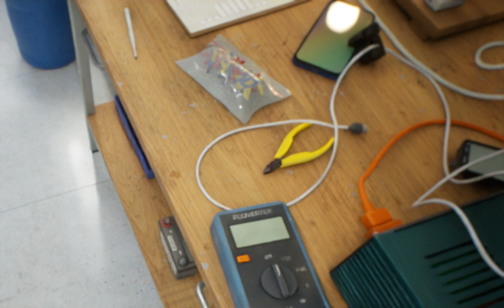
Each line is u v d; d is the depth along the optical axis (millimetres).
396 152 551
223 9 670
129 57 632
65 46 1611
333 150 547
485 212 394
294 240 461
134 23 664
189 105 590
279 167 543
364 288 419
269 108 586
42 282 1307
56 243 1364
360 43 605
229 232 466
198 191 530
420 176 534
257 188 530
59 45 1590
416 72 610
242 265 449
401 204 517
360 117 576
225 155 553
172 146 560
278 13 669
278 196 525
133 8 679
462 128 566
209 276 481
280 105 588
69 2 992
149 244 1137
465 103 584
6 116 1595
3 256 1347
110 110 1340
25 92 1645
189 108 588
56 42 1573
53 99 1628
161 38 648
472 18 614
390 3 675
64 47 1612
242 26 657
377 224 431
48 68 1677
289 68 618
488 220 390
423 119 573
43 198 1437
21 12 1468
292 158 537
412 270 366
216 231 475
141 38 649
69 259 1339
